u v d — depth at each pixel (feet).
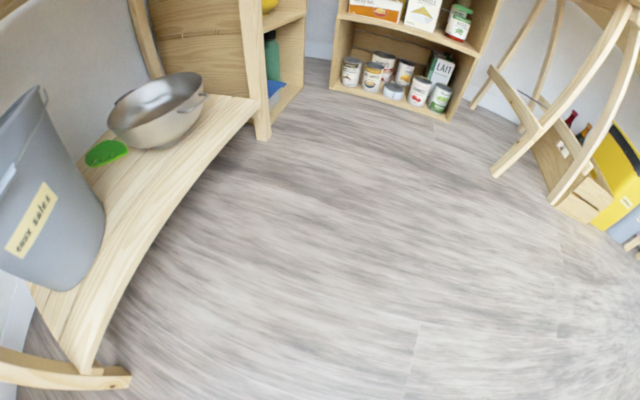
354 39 2.931
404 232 1.593
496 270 1.416
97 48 1.066
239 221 1.577
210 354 1.050
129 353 0.943
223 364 1.027
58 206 0.578
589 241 1.570
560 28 1.188
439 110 2.534
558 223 1.714
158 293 1.217
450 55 2.422
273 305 1.261
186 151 1.328
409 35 2.588
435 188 1.860
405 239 1.560
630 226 1.200
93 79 1.185
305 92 2.668
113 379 0.694
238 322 1.183
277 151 2.006
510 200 1.850
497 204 1.805
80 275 0.745
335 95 2.660
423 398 0.932
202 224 1.542
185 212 1.589
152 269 1.305
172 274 1.305
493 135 2.530
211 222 1.557
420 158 2.073
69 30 0.701
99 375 0.599
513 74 2.360
